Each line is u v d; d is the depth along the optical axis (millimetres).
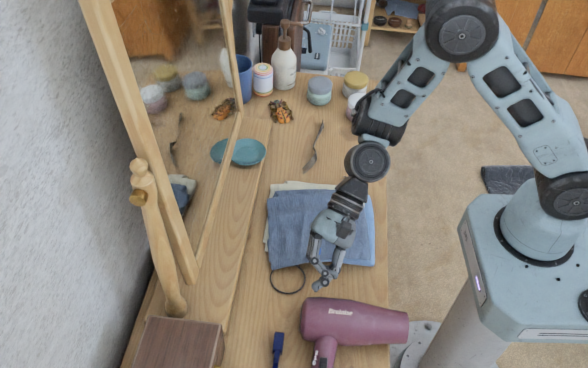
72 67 629
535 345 1834
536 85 748
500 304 920
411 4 3202
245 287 974
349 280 997
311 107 1352
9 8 491
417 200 2279
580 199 861
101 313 810
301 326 866
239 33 1730
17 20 506
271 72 1326
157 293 932
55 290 649
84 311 744
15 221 543
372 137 867
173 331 813
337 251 882
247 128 1250
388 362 889
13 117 519
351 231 868
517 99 765
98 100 713
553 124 786
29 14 525
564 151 812
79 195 688
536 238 946
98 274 781
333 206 866
